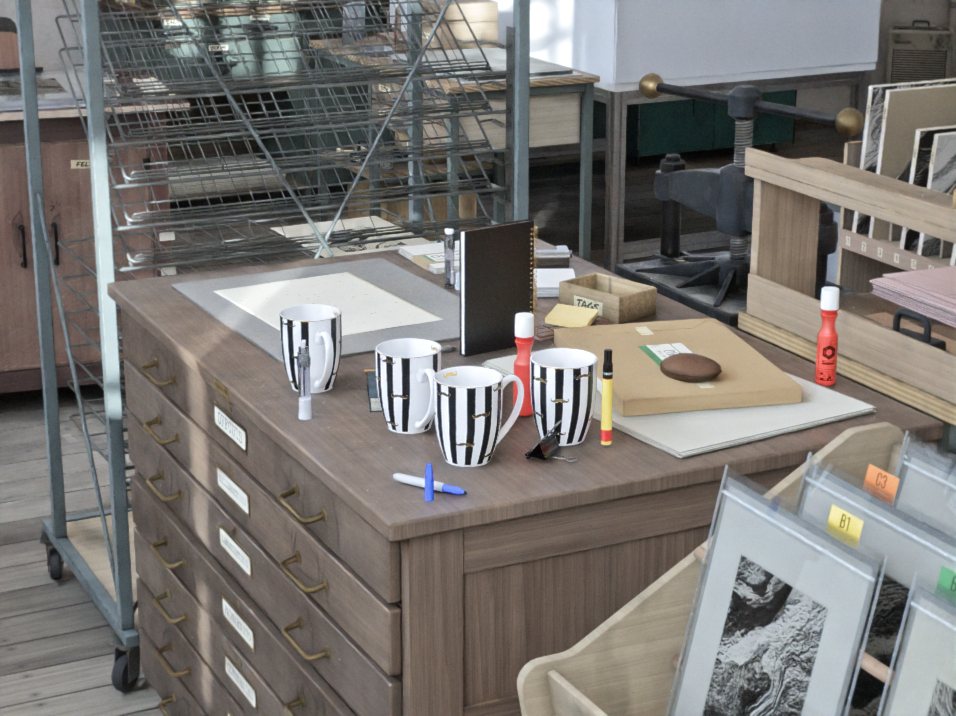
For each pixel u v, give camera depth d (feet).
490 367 10.090
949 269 11.676
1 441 17.680
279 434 9.160
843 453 8.358
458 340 10.598
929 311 11.084
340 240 14.008
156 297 11.456
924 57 32.150
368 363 10.186
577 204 27.333
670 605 8.152
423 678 8.350
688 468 8.661
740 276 12.528
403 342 9.225
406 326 10.794
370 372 9.772
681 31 21.411
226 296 11.399
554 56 22.286
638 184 28.673
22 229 17.832
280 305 11.208
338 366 9.730
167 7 25.421
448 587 8.280
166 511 11.477
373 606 8.443
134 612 13.059
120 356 18.610
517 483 8.475
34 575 14.736
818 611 7.355
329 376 9.542
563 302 11.200
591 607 8.675
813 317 10.523
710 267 12.719
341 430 9.153
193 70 25.794
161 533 11.554
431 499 8.264
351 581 8.656
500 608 8.450
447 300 11.324
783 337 10.790
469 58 20.931
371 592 8.477
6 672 13.151
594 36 21.411
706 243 22.433
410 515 8.110
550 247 12.664
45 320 13.779
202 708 11.304
